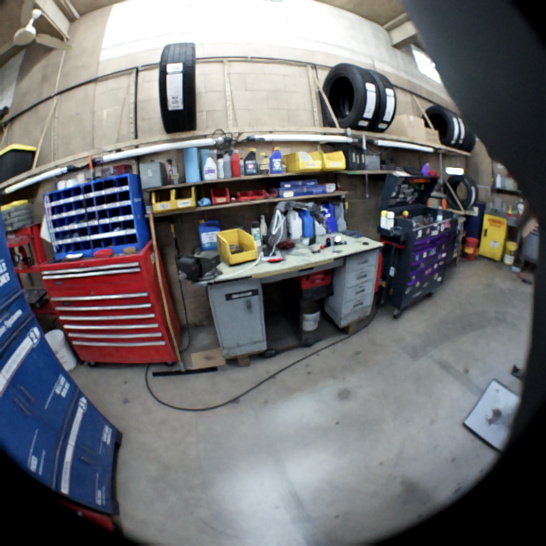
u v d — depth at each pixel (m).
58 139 1.436
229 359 1.716
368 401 1.055
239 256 1.517
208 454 0.773
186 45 1.039
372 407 0.991
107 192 1.298
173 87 1.066
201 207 1.705
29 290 1.133
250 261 1.593
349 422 0.926
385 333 1.731
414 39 1.722
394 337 1.638
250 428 1.002
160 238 1.936
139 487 0.374
